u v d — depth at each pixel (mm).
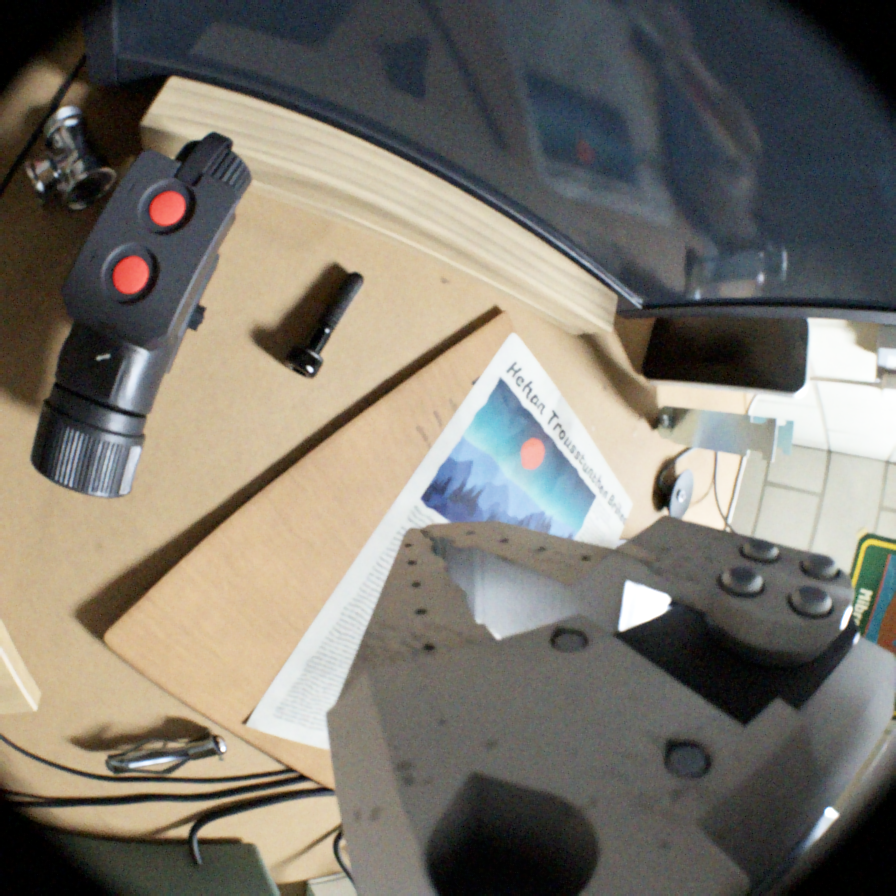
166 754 146
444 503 235
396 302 206
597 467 317
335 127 141
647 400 354
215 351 161
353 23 84
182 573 157
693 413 300
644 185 141
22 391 111
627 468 349
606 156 132
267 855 195
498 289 231
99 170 97
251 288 165
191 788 164
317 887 211
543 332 267
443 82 111
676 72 77
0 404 104
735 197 123
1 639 97
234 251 157
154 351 104
